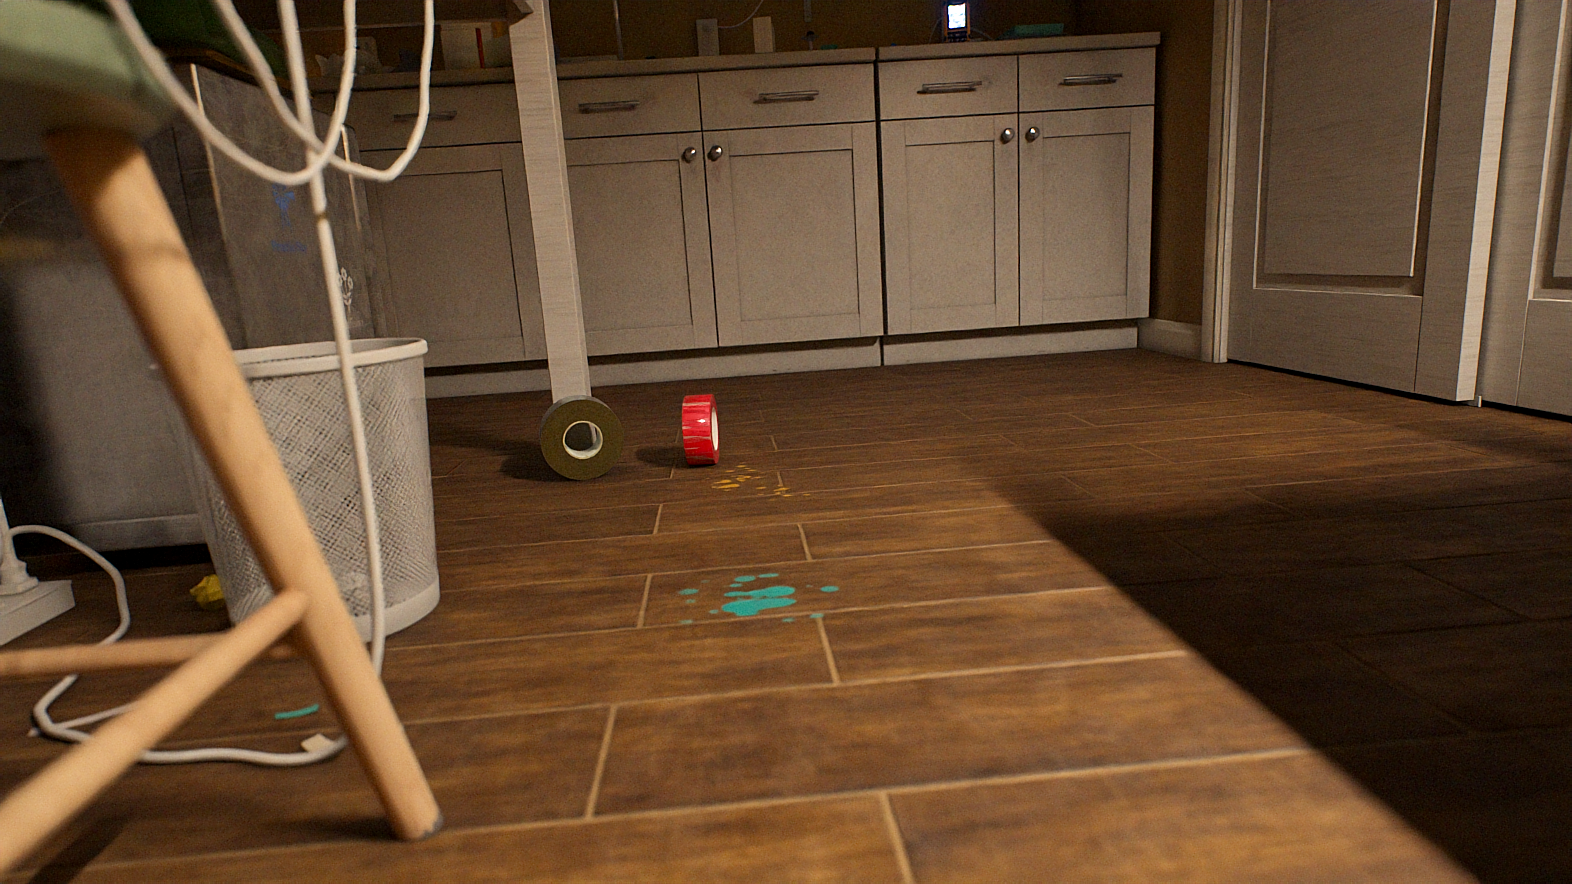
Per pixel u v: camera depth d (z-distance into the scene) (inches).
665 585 38.42
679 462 62.04
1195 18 91.40
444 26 108.50
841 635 32.23
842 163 98.99
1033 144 99.56
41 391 42.49
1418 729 23.97
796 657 30.70
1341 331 74.34
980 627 32.14
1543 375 58.10
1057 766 23.36
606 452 58.85
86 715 29.85
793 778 23.60
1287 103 79.14
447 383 103.91
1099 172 100.98
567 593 38.23
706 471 58.85
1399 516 41.10
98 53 12.78
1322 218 75.72
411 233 97.66
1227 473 50.19
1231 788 21.97
